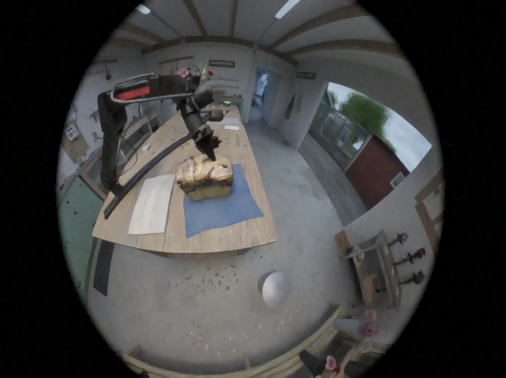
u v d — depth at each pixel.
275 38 1.054
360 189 2.595
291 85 2.496
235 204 0.370
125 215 0.207
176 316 0.452
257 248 1.096
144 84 0.090
